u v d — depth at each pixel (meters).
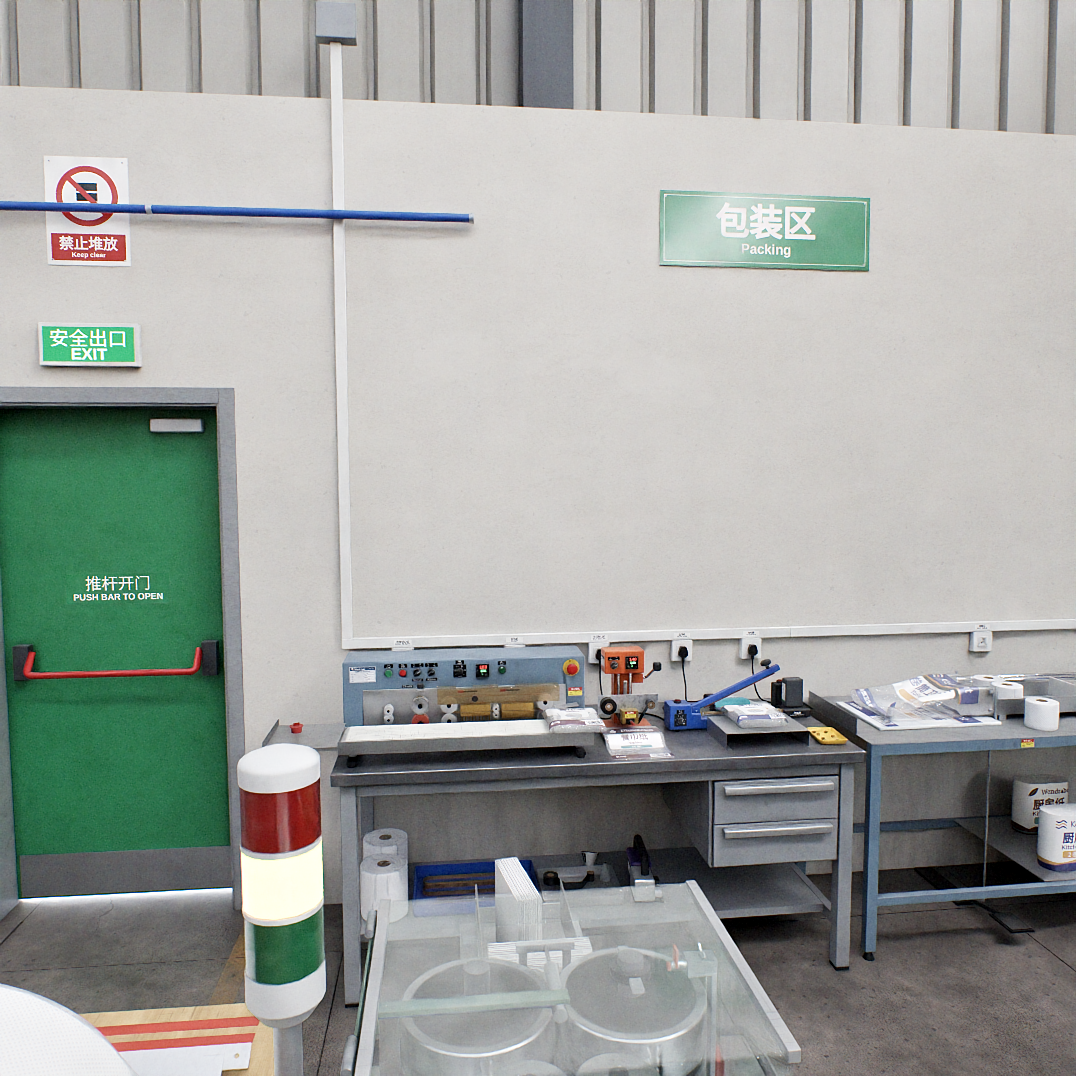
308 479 3.225
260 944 0.600
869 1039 2.523
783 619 3.487
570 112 3.241
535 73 3.216
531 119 3.226
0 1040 0.772
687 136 3.300
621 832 3.471
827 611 3.507
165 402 3.137
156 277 3.110
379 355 3.223
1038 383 3.545
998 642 3.608
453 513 3.299
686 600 3.433
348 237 3.179
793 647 3.501
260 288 3.155
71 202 3.053
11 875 3.305
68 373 3.098
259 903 0.598
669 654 3.441
